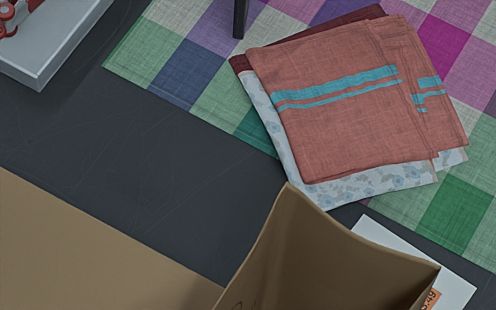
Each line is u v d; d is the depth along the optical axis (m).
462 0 0.996
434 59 0.966
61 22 0.967
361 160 0.897
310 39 0.963
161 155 0.914
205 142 0.921
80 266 0.829
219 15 0.979
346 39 0.960
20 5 0.943
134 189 0.899
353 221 0.893
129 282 0.825
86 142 0.917
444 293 0.867
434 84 0.947
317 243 0.665
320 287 0.707
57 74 0.946
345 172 0.893
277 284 0.758
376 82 0.938
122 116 0.930
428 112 0.932
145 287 0.823
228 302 0.634
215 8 0.982
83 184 0.899
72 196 0.894
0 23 0.942
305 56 0.949
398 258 0.627
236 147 0.920
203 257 0.874
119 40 0.964
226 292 0.613
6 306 0.813
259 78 0.934
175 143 0.920
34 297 0.817
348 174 0.899
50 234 0.840
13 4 0.961
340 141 0.910
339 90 0.933
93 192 0.897
